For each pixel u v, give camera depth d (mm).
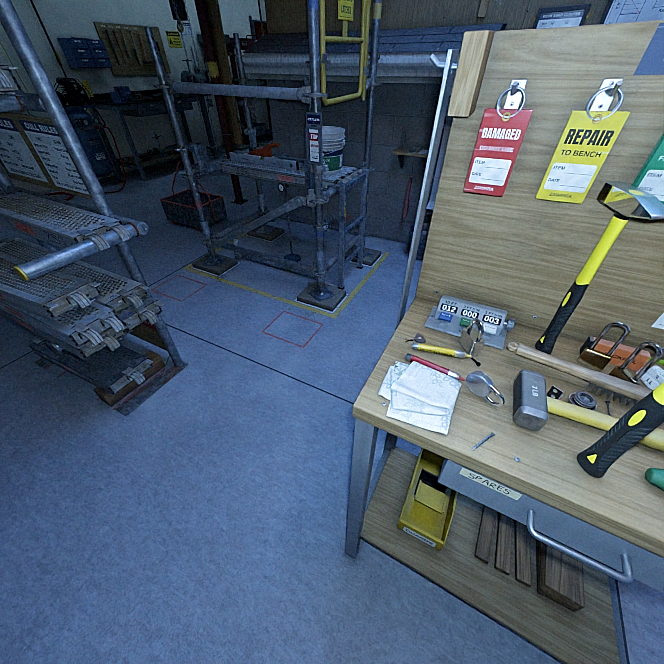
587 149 502
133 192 4238
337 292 2381
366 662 969
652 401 388
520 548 995
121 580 1122
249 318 2211
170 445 1495
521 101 528
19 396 1722
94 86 4314
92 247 1103
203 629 1026
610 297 631
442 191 659
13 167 1457
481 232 670
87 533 1231
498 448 514
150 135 5099
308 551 1174
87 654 993
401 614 1047
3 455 1474
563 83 496
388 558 1157
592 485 472
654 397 386
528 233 631
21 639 1023
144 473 1398
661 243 551
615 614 916
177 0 2727
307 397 1695
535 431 537
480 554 982
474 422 550
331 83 2591
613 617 898
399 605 1063
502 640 1005
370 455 671
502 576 959
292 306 2315
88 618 1053
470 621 1036
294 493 1326
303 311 2268
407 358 654
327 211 3282
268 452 1463
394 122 2540
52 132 1178
